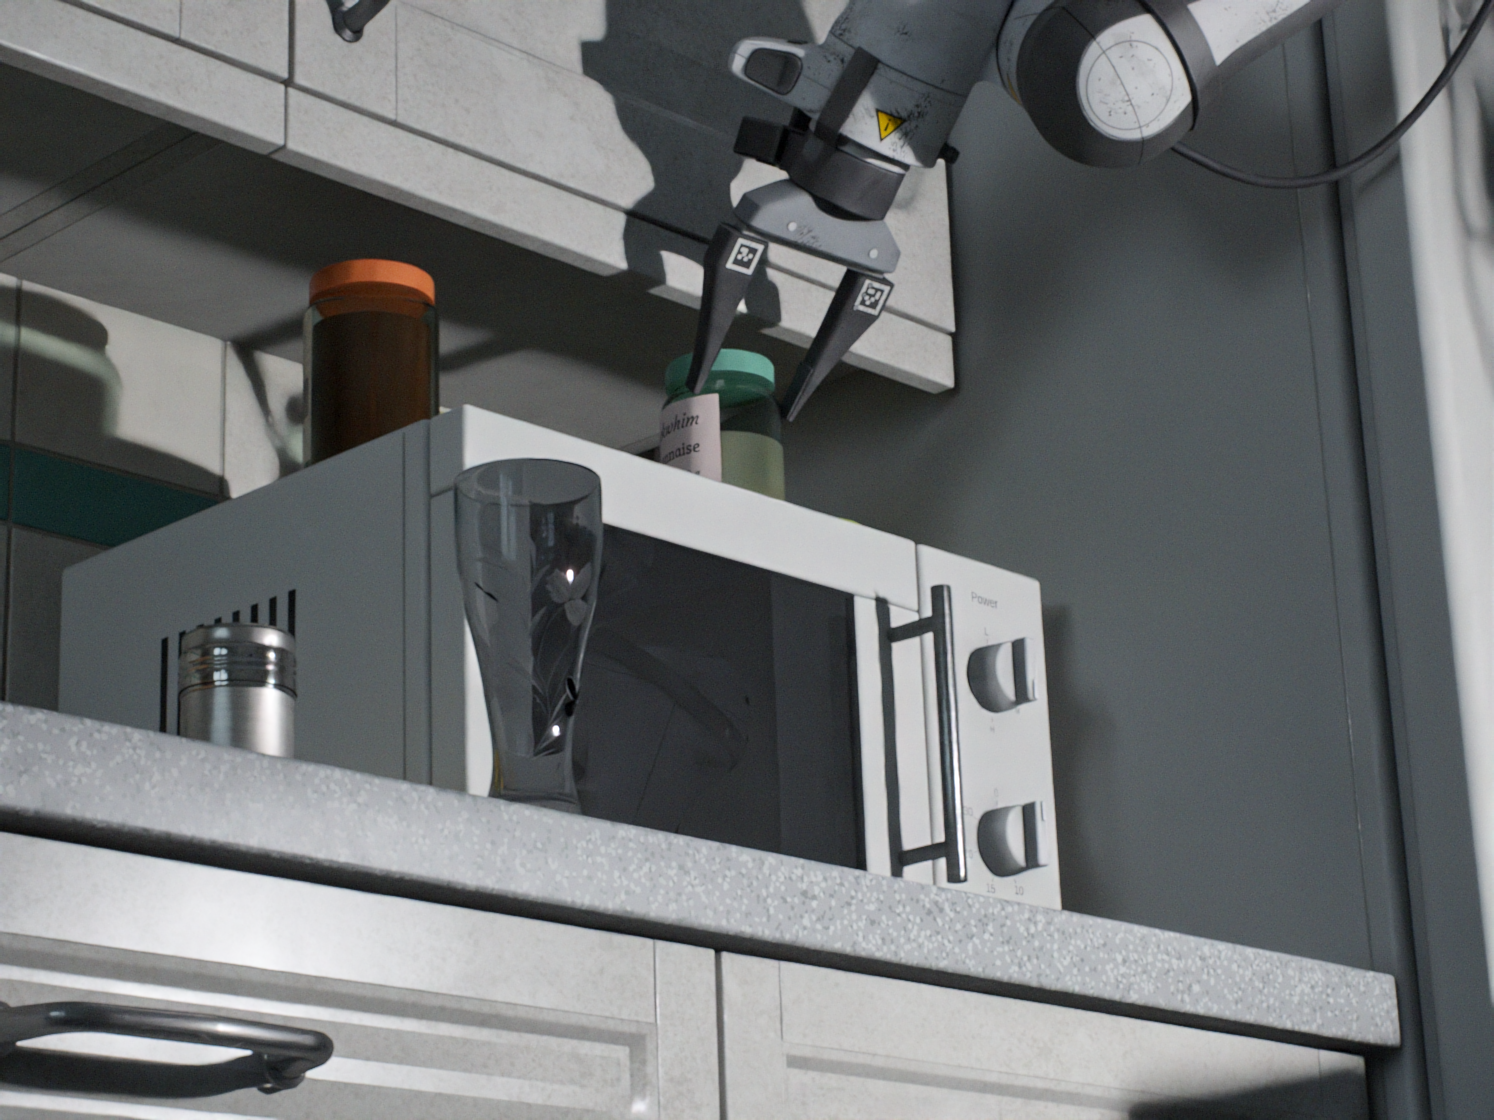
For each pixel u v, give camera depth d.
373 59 1.759
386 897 1.274
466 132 1.798
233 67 1.689
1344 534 1.847
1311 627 1.850
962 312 2.093
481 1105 1.286
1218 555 1.907
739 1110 1.387
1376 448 1.858
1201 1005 1.624
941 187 2.108
